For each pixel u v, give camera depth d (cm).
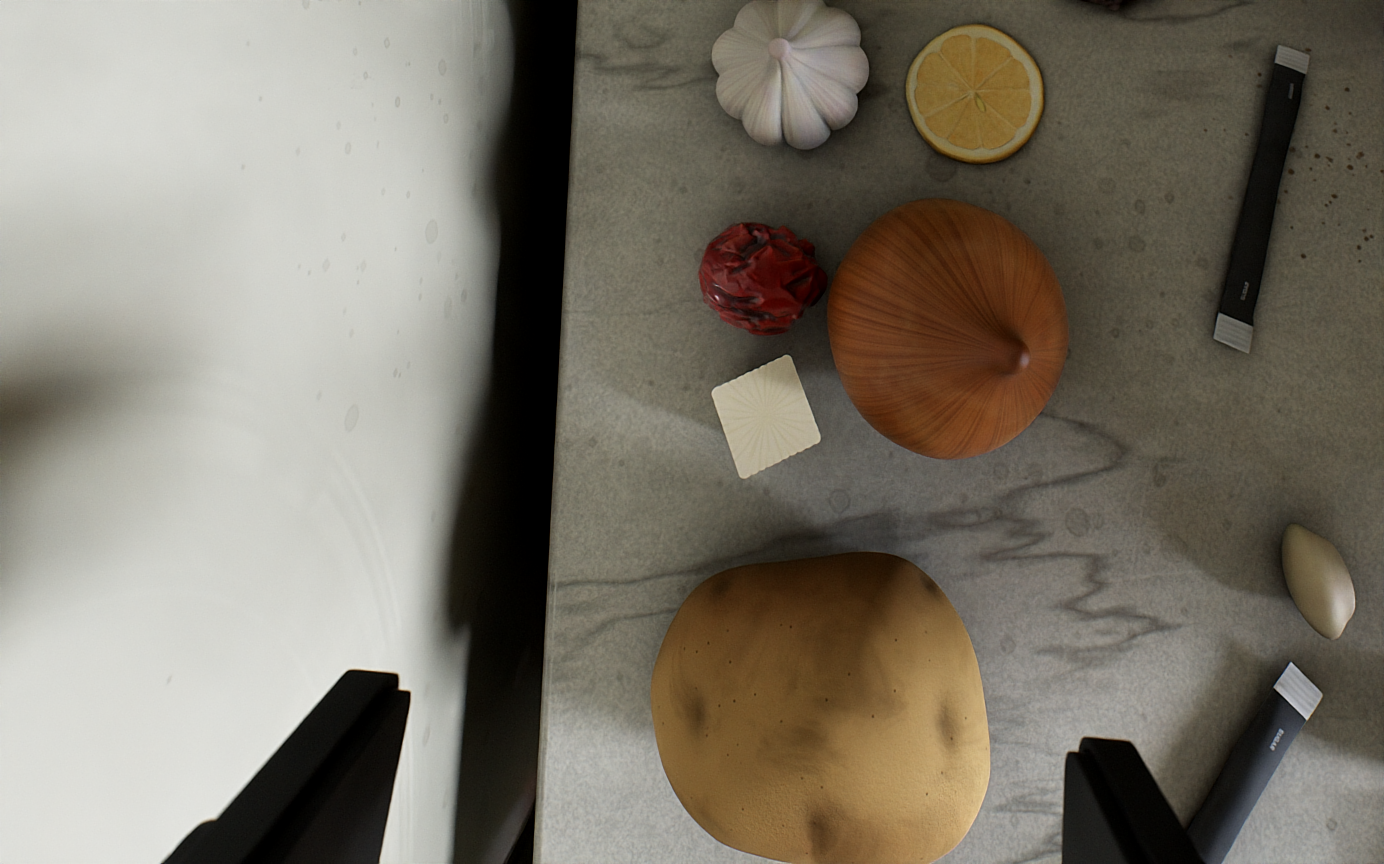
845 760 18.4
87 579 11.8
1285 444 25.2
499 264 27.7
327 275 17.9
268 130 16.2
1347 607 22.6
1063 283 26.6
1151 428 25.3
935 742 18.9
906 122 28.2
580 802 22.1
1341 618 22.4
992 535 24.3
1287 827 22.2
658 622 23.4
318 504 17.3
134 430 12.7
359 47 19.6
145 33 13.3
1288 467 25.0
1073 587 23.9
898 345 20.7
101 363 12.2
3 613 10.6
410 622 20.8
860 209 27.3
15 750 10.7
